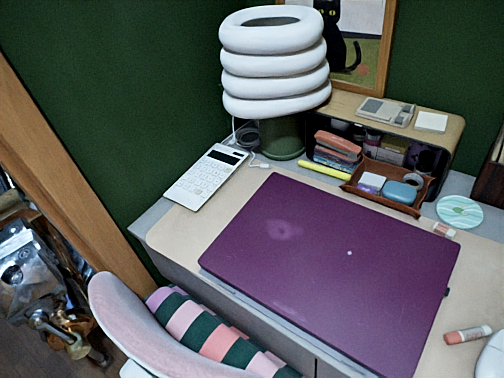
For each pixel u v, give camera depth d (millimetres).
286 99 641
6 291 953
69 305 1108
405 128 609
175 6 606
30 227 1137
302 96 643
